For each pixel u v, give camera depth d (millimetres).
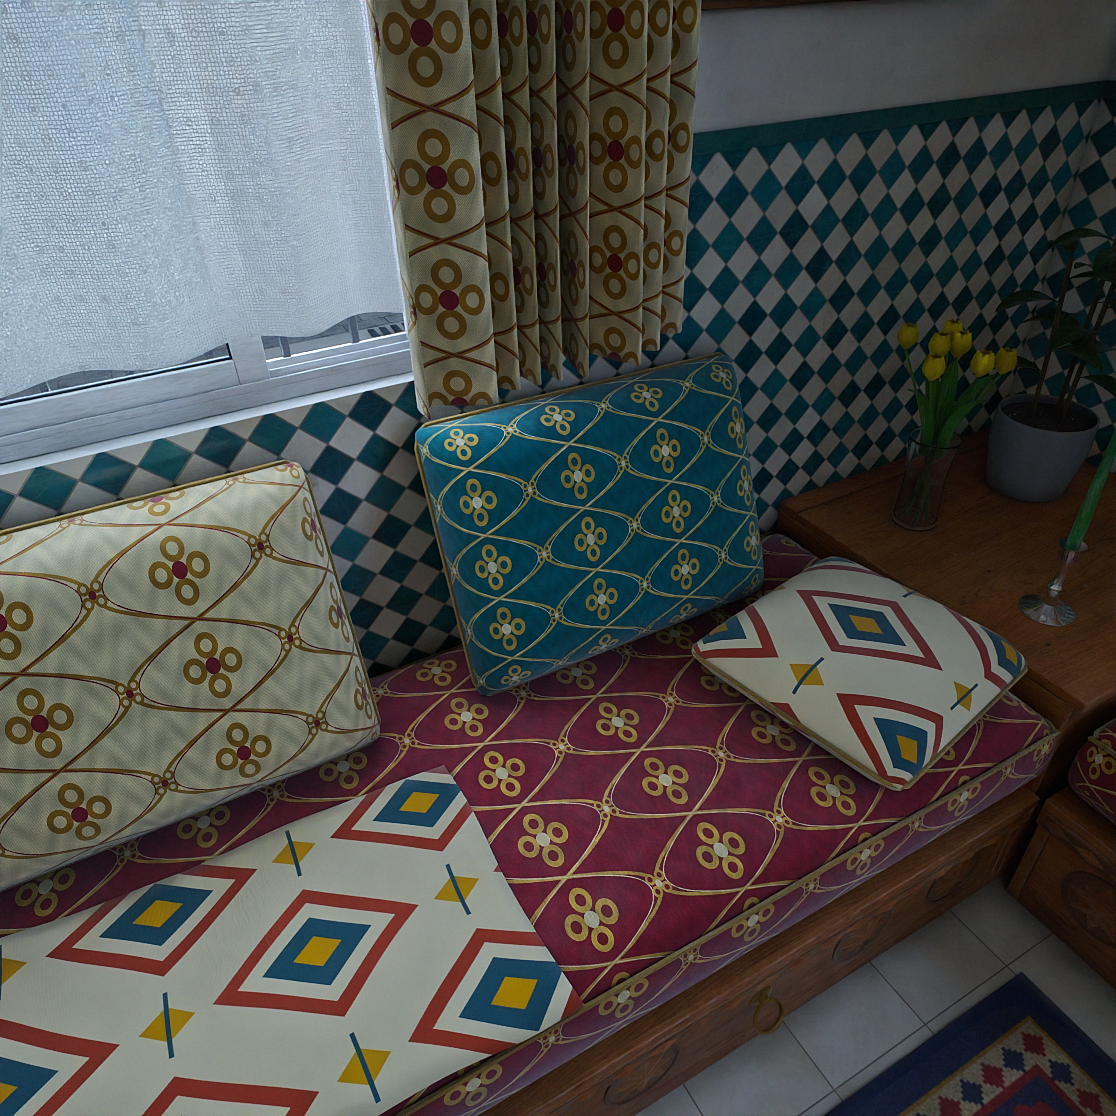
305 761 1156
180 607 1028
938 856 1296
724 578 1403
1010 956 1446
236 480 1094
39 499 1042
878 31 1291
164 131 891
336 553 1293
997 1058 1307
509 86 893
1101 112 1618
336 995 946
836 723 1159
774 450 1669
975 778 1220
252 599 1067
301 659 1112
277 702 1102
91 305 923
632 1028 1099
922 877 1293
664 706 1306
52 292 915
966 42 1384
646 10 878
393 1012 931
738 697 1322
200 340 994
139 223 890
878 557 1577
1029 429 1630
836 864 1112
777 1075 1302
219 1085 873
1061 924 1453
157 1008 938
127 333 938
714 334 1440
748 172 1306
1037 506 1707
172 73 918
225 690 1067
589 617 1294
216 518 1049
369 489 1264
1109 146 1624
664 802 1156
